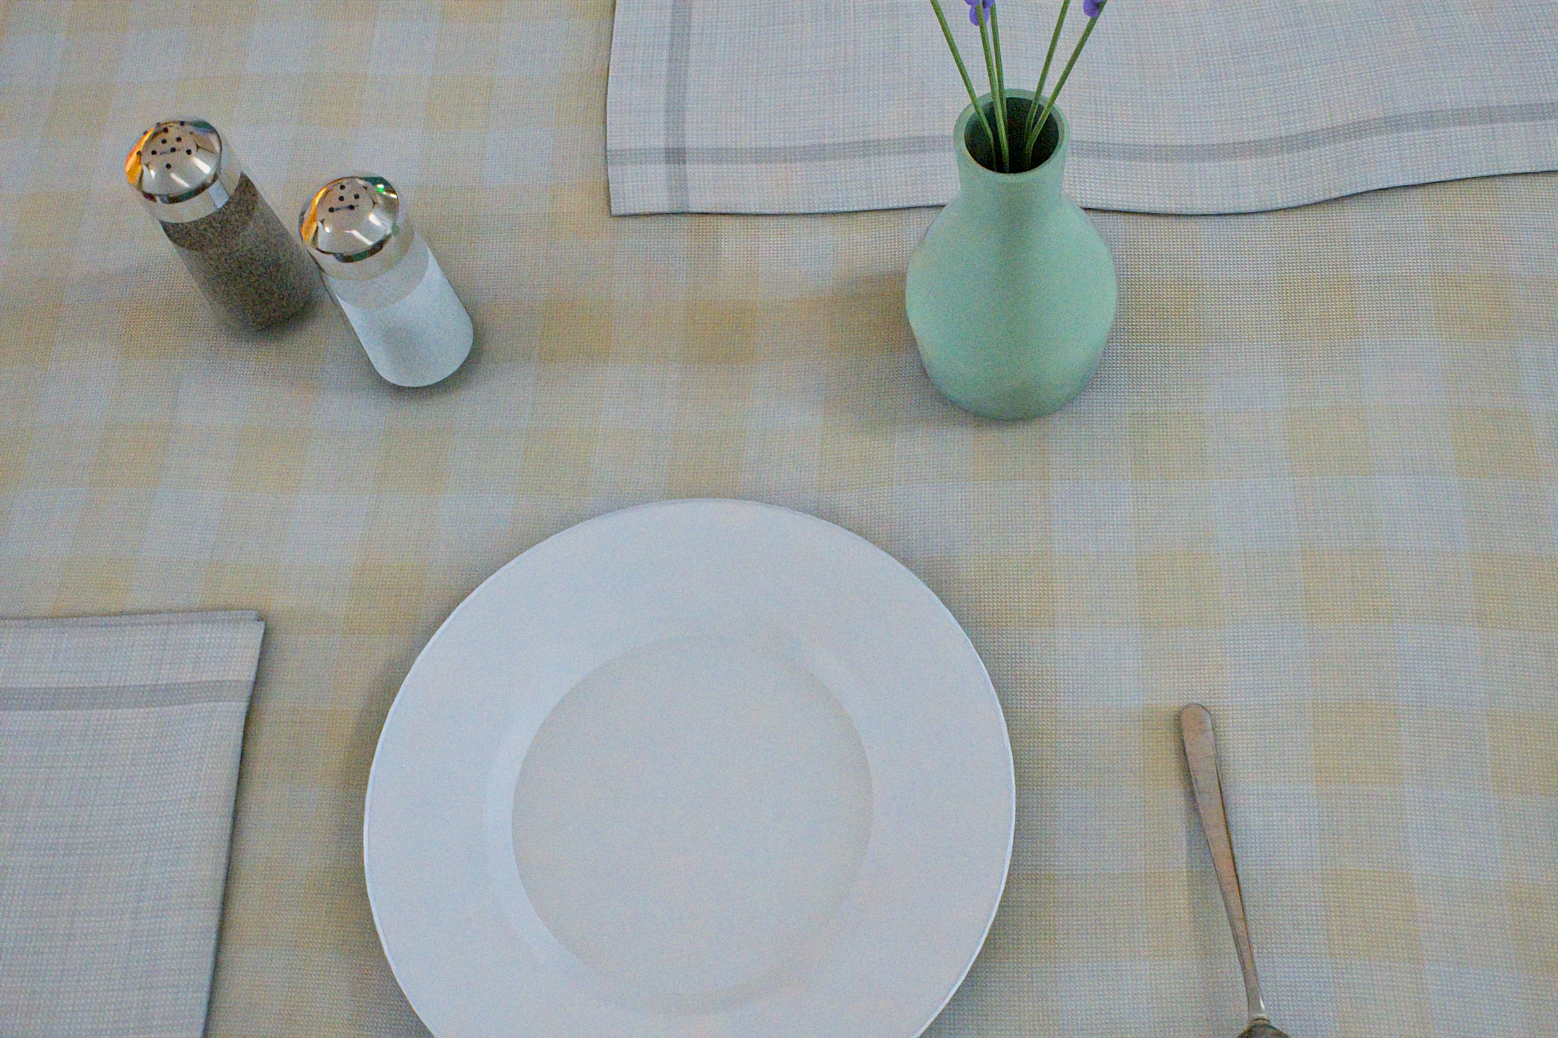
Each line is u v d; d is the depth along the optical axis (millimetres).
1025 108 505
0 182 677
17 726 572
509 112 667
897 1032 488
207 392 625
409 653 573
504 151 659
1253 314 597
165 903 539
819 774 534
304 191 660
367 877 520
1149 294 604
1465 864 511
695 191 639
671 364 611
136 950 535
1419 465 567
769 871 522
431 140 665
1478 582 548
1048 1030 502
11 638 586
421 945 513
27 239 663
